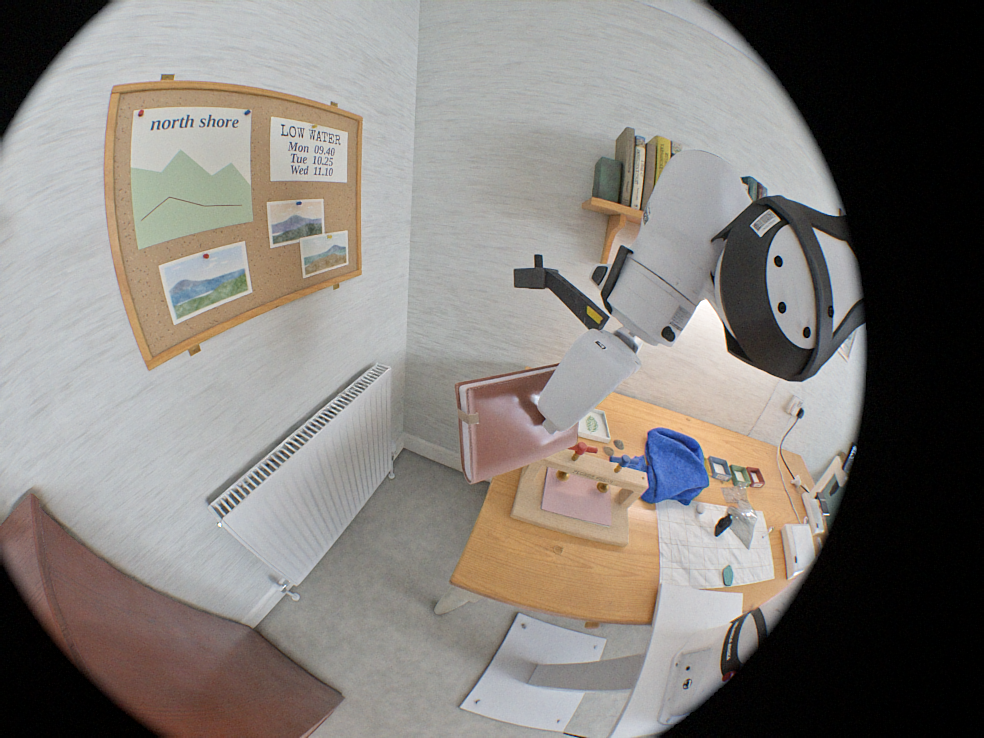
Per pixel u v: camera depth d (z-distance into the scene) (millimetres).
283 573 614
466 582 343
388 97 589
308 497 672
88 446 204
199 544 419
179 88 171
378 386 883
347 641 613
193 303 355
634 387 771
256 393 544
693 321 568
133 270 245
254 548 491
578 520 406
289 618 657
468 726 271
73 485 163
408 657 569
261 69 271
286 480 578
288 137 394
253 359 517
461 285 961
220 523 396
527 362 961
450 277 968
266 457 563
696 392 627
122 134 140
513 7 347
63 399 165
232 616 498
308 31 281
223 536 491
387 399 988
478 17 422
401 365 1224
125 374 270
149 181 216
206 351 411
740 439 482
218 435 465
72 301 168
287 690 252
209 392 432
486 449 261
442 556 969
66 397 170
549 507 439
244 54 223
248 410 531
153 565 289
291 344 609
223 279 396
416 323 1130
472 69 561
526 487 491
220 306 406
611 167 443
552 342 880
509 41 447
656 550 308
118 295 238
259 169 377
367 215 716
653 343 179
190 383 390
